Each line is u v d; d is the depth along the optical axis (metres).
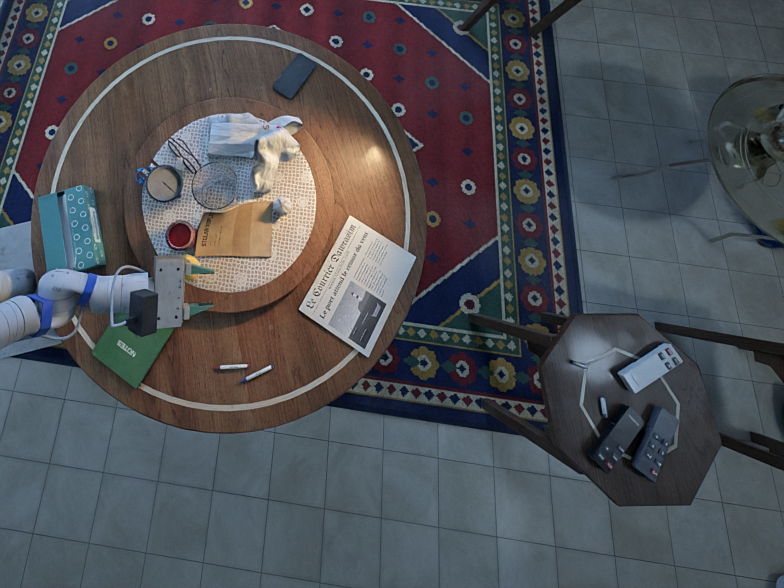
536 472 1.414
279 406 0.988
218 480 1.404
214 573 1.327
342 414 1.466
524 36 1.939
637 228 1.671
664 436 1.018
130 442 1.437
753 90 1.394
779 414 1.470
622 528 1.367
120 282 0.791
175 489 1.395
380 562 1.337
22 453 1.425
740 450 1.232
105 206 1.134
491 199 1.700
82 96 1.236
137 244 1.075
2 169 1.731
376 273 1.077
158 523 1.366
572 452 1.027
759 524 1.372
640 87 1.866
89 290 0.760
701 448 1.030
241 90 1.244
